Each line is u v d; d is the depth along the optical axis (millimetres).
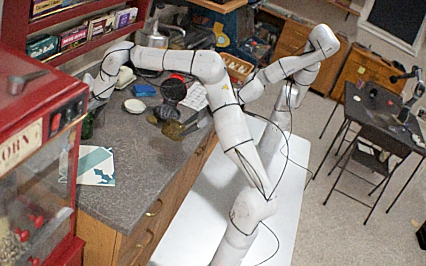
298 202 1584
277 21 5103
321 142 3963
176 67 1112
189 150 1590
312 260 2534
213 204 1425
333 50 1303
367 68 4617
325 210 3039
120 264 1342
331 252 2650
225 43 2598
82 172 1277
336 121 4520
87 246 1291
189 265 1162
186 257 1185
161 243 1201
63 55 1252
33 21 1039
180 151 1566
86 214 1204
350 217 3057
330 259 2587
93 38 1399
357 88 3565
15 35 1002
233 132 1053
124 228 1160
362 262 2643
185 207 1368
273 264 1264
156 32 1895
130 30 1661
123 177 1340
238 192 1525
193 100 1937
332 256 2618
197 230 1295
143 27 1908
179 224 1292
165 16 2286
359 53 4539
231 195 1497
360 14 4535
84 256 1332
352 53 4590
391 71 4503
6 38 1021
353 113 3004
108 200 1228
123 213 1204
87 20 1402
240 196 1028
